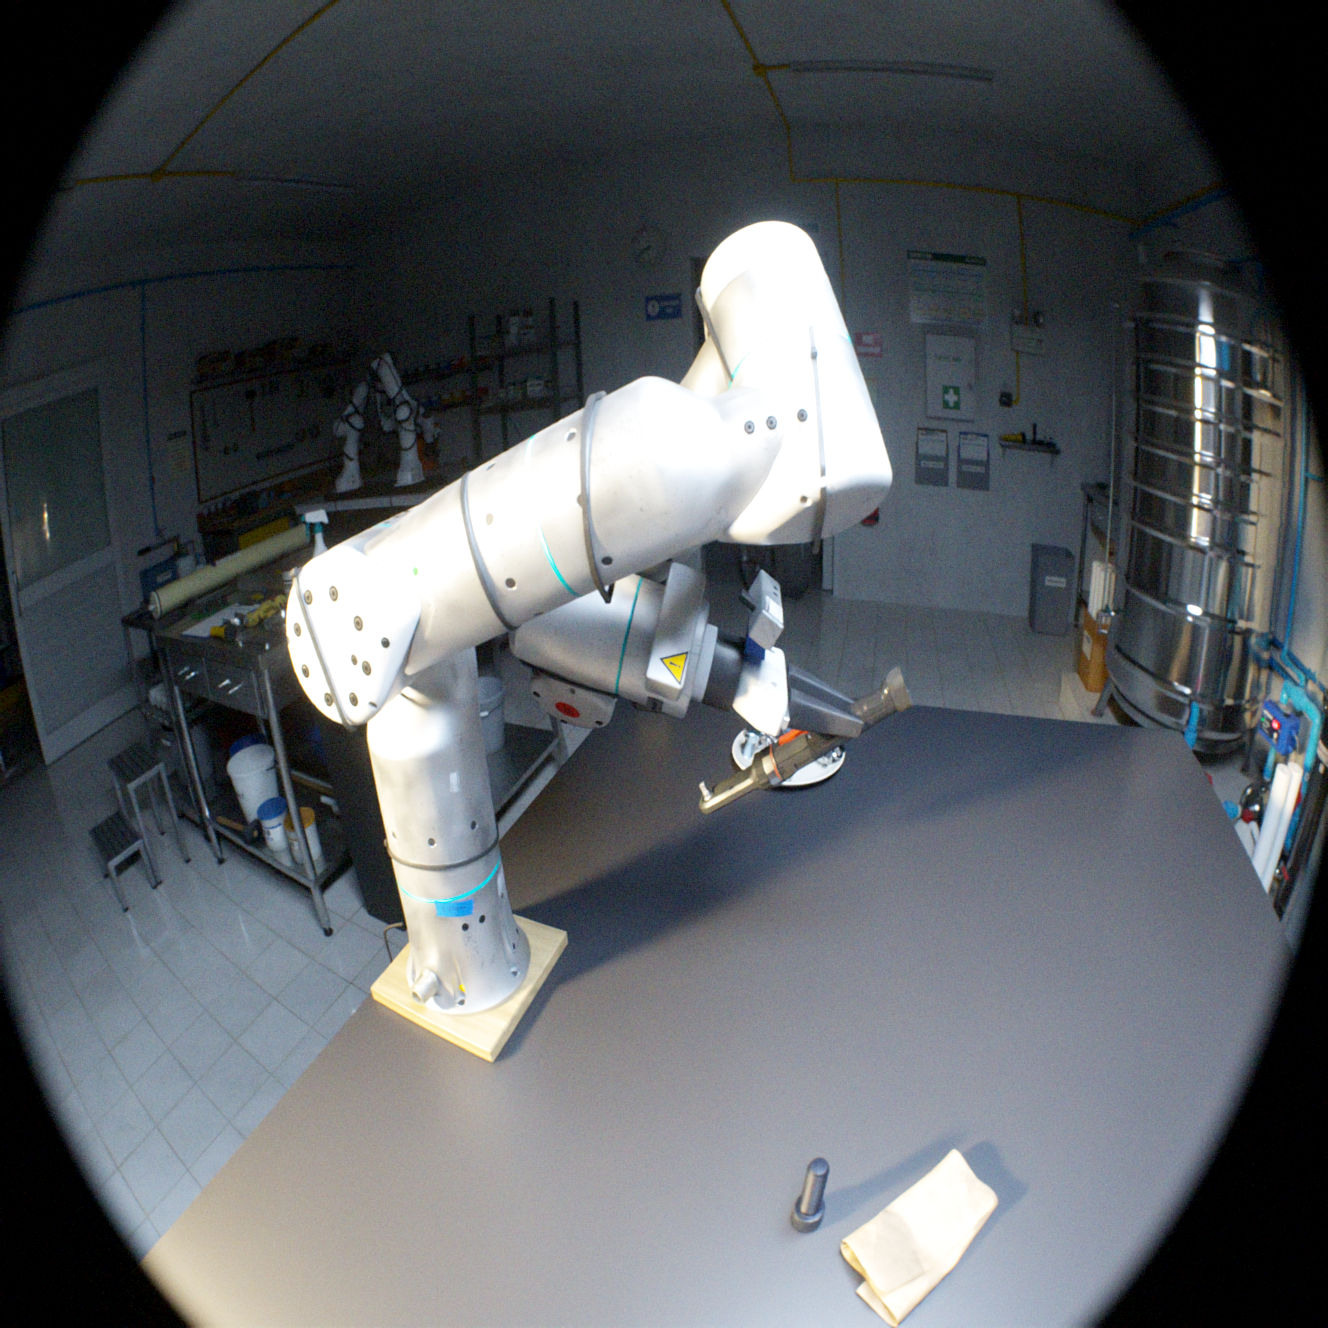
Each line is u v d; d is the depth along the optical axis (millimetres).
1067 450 3703
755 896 826
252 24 1560
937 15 2020
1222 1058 398
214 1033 1511
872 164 3704
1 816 2296
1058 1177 396
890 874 827
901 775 1032
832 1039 613
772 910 799
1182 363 1566
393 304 5457
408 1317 360
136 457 3599
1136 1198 333
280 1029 1586
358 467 3922
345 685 489
